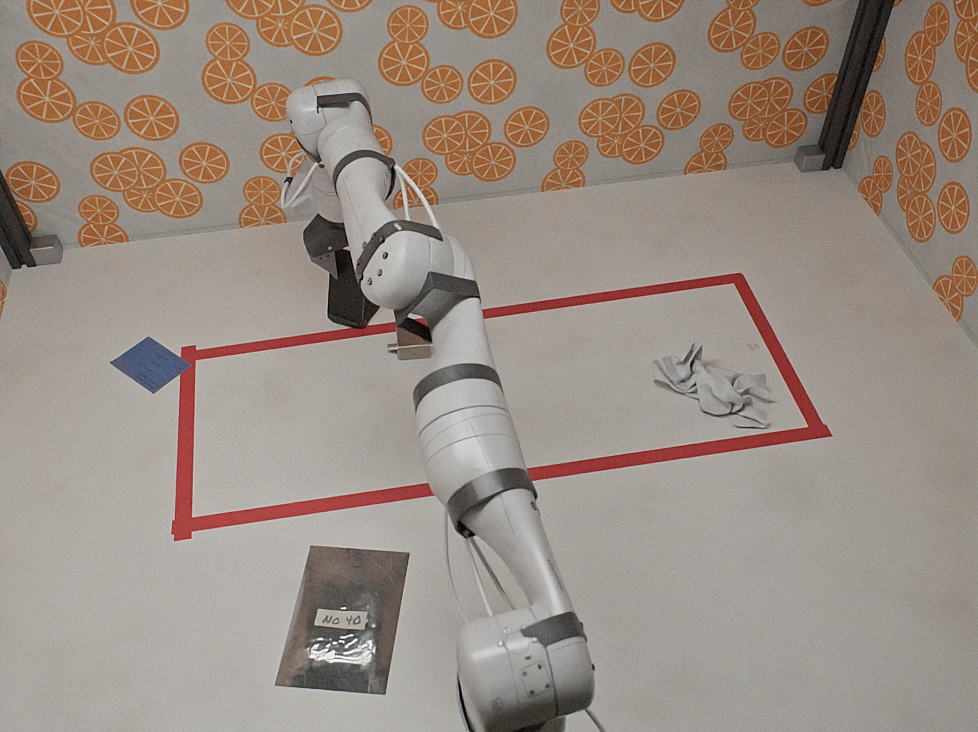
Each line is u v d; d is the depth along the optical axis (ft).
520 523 2.627
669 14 4.927
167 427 4.393
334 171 3.465
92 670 3.575
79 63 4.533
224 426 4.395
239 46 4.620
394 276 3.013
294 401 4.498
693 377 4.464
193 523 4.026
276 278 5.106
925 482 4.146
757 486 4.138
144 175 5.041
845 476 4.172
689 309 4.914
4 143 4.760
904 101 5.016
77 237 5.247
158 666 3.584
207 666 3.583
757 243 5.277
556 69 5.039
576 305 4.941
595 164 5.546
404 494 4.122
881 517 4.023
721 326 4.826
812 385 4.543
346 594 3.778
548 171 5.520
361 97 3.700
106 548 3.945
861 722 3.418
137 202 5.155
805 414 4.417
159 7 4.410
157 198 5.160
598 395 4.510
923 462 4.221
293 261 5.202
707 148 5.614
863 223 5.391
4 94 4.575
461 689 2.545
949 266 4.833
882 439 4.313
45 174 4.928
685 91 5.293
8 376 4.624
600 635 3.659
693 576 3.834
